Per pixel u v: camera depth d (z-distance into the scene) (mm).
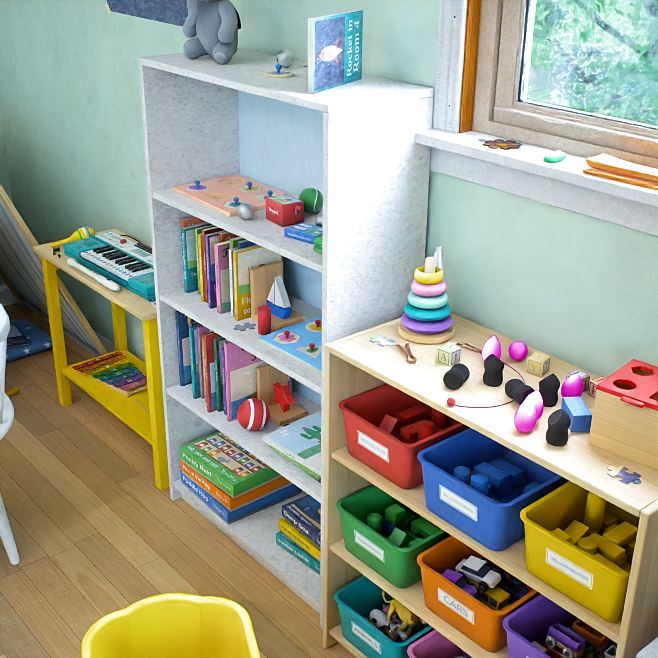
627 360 1874
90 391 3277
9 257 3738
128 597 2550
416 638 2163
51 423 3381
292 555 2608
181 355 2761
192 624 1937
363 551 2168
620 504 1522
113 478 3068
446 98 2046
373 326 2182
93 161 3481
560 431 1651
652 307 1798
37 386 3634
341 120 1915
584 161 1842
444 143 2006
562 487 1805
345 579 2337
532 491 1792
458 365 1863
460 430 2033
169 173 2559
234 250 2434
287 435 2485
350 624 2277
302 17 2361
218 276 2502
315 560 2531
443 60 2019
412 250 2183
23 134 3920
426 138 2042
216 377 2624
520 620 1873
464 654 2225
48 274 3272
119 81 3171
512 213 2003
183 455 2838
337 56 2036
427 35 2056
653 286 1784
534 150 1918
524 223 1985
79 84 3405
